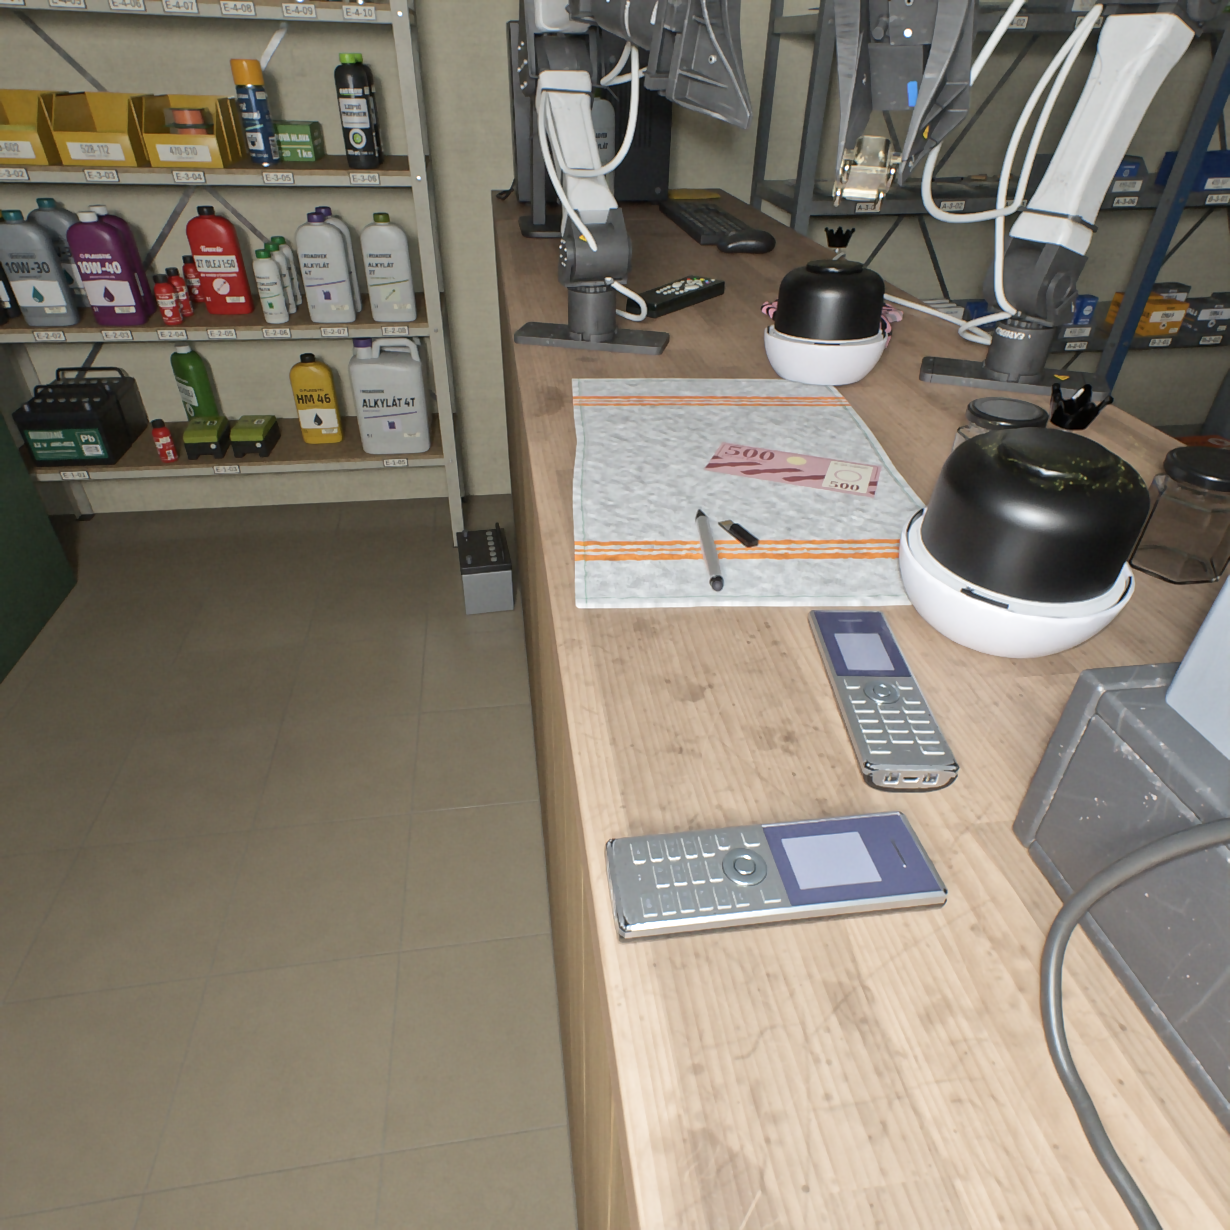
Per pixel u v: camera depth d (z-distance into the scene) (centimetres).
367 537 249.9
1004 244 87.7
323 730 178.8
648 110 191.4
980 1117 29.6
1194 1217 27.3
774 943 35.1
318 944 136.3
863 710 44.7
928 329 114.5
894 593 57.5
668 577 58.9
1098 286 264.2
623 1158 30.8
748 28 211.4
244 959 134.0
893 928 35.8
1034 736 46.1
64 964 133.3
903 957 34.7
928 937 35.5
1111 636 54.2
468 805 161.5
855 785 42.8
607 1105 37.5
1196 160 206.4
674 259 151.5
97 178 181.3
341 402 250.8
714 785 42.6
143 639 205.4
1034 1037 32.0
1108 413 88.0
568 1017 79.1
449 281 235.4
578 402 88.2
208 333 202.1
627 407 87.1
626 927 33.5
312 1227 104.3
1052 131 236.0
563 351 104.4
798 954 34.7
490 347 247.5
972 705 48.2
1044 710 47.9
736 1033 31.9
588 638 53.2
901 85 64.2
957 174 238.7
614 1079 32.3
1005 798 42.2
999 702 48.5
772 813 41.1
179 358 225.6
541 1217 105.3
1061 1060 30.5
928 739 42.8
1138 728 31.0
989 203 205.2
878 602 56.6
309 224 194.8
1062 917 31.5
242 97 182.4
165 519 257.4
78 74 198.4
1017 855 39.2
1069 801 35.0
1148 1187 28.0
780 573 59.5
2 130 175.7
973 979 33.9
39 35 192.5
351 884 146.0
